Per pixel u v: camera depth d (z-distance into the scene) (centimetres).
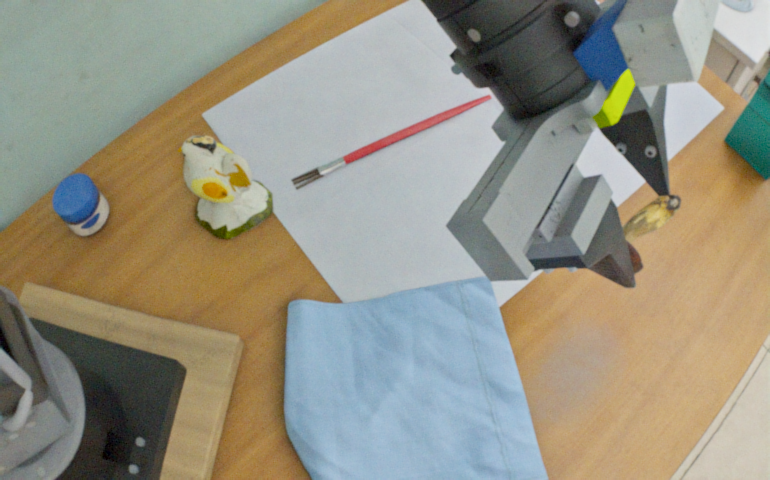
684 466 92.0
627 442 36.7
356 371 38.6
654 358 39.4
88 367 36.3
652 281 42.1
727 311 40.7
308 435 35.4
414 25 54.4
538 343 40.2
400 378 38.6
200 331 39.1
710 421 36.9
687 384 38.3
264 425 37.9
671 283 42.0
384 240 43.9
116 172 47.5
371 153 47.1
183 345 38.6
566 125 23.3
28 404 21.7
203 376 37.7
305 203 45.5
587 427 37.3
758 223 44.3
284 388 37.6
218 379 37.6
